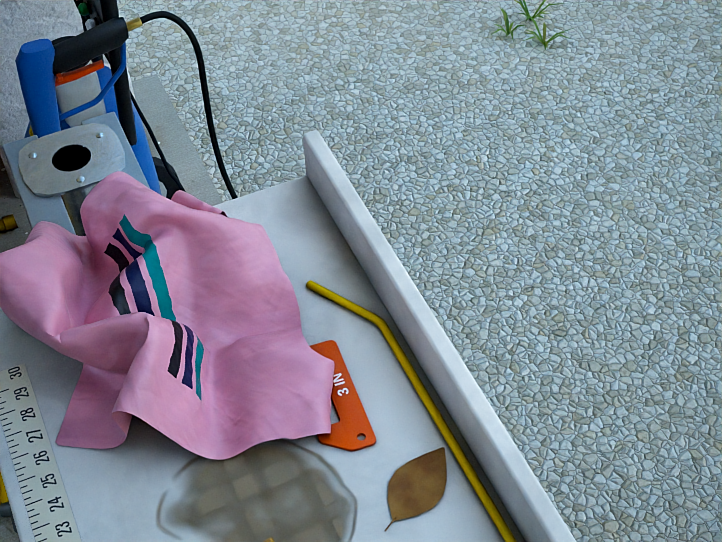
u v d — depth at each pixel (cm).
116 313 107.7
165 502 100.3
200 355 107.0
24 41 224.7
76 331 101.7
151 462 102.9
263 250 112.4
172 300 111.1
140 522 99.1
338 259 117.8
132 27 172.7
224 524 98.8
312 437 104.2
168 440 104.4
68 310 107.8
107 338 102.5
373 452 103.0
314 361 105.6
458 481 100.9
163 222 111.6
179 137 262.5
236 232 111.3
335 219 120.1
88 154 129.8
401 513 98.9
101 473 102.3
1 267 105.0
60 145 129.4
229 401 106.1
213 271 111.6
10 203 250.4
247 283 111.3
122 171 127.1
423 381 107.8
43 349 111.4
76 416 105.9
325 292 114.1
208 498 100.3
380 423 104.9
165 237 110.8
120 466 102.7
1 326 113.3
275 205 123.0
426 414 105.4
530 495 93.0
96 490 101.2
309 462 102.5
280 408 103.4
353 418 104.9
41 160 127.9
